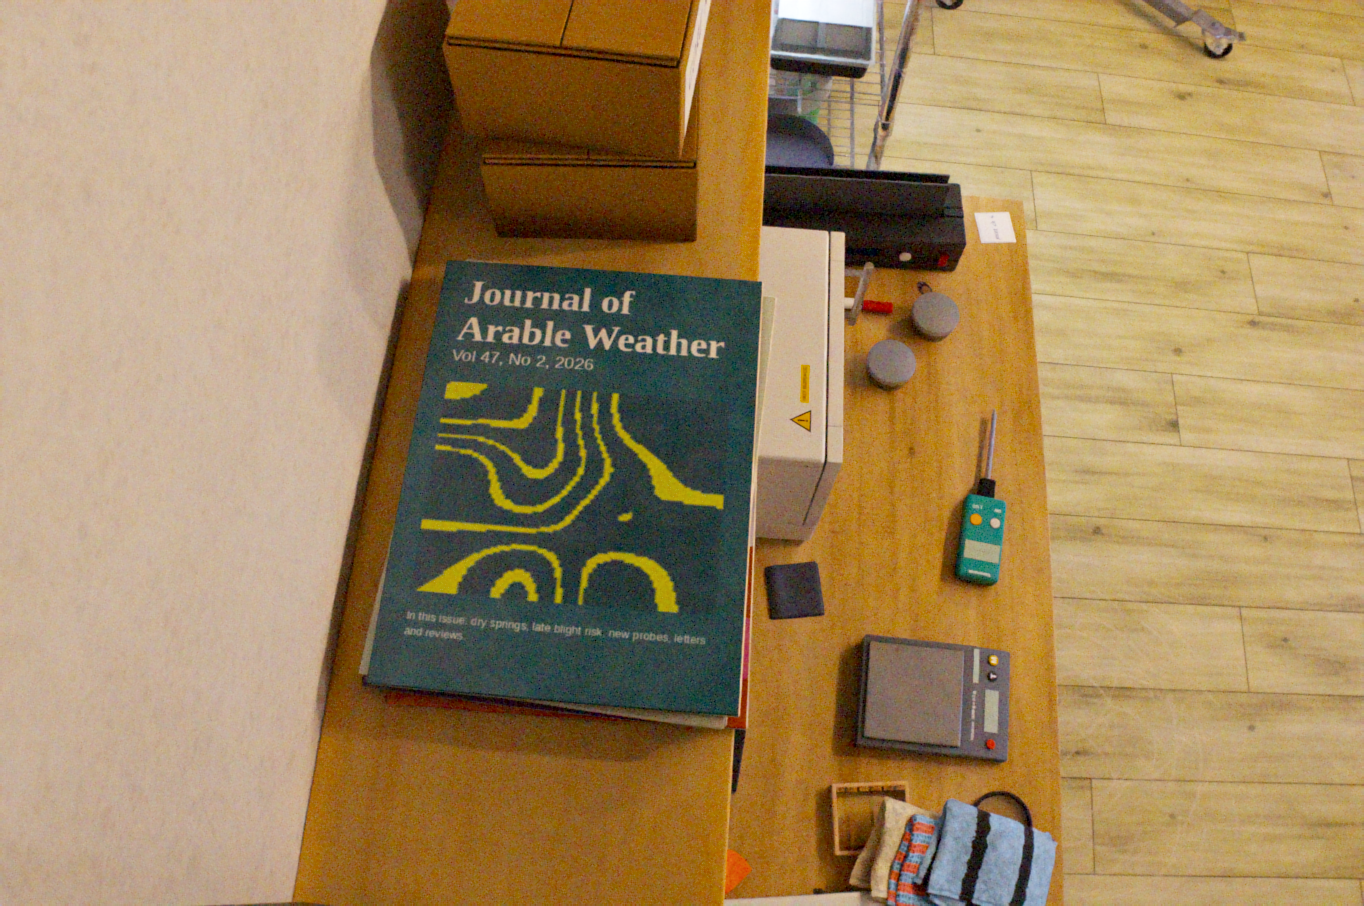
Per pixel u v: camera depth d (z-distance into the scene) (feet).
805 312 4.175
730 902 4.034
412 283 2.325
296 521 1.753
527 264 2.352
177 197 1.259
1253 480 7.667
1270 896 6.432
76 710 1.103
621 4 1.924
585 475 2.050
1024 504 4.915
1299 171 8.934
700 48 2.205
